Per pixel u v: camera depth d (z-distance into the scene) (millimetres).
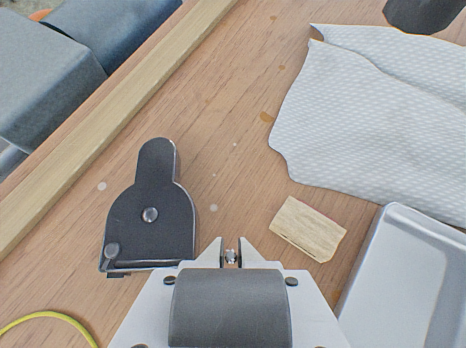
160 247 221
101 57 489
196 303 86
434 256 235
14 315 236
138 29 525
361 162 261
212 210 264
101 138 291
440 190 249
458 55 290
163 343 83
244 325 83
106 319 230
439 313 218
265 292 88
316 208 241
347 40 309
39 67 411
